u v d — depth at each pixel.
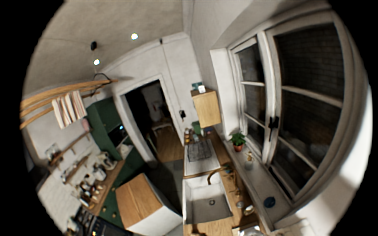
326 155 0.143
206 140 1.542
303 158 0.286
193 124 1.849
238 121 1.070
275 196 0.406
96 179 1.031
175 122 1.979
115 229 0.491
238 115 1.037
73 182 0.515
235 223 0.443
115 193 0.991
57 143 0.451
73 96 0.419
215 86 1.014
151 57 1.500
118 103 1.726
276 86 0.417
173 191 1.694
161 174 2.199
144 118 6.640
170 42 1.435
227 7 0.256
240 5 0.189
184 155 1.404
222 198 0.885
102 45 0.695
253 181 0.597
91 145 1.240
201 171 1.053
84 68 0.829
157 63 1.558
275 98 0.455
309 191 0.179
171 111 1.891
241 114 1.001
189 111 1.944
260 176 0.610
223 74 0.875
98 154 1.272
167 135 4.142
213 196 0.940
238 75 0.812
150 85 5.668
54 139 0.402
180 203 1.414
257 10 0.180
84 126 1.137
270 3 0.114
